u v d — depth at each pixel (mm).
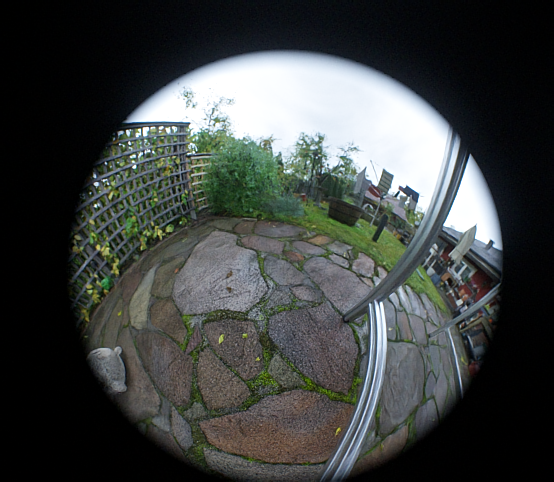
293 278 568
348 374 217
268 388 192
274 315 409
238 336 321
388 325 355
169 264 517
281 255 709
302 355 295
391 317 390
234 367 229
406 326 315
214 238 825
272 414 106
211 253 659
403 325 327
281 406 137
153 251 610
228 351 269
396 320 370
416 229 1723
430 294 493
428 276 968
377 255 956
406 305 441
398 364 160
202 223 1163
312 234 1035
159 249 648
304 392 183
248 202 1246
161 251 626
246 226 1048
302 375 236
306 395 173
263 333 341
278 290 503
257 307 425
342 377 212
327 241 961
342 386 181
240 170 814
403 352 198
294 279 563
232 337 313
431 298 456
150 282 345
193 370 158
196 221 1281
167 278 425
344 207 1352
